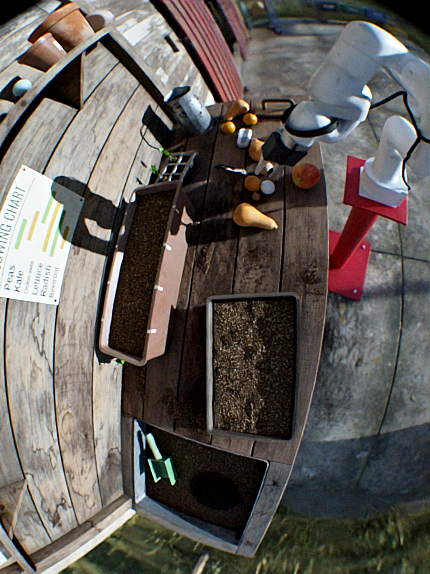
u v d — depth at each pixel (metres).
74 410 0.527
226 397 0.537
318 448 1.202
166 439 0.729
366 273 1.146
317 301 0.503
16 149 0.239
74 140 0.365
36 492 0.357
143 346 0.549
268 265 0.551
